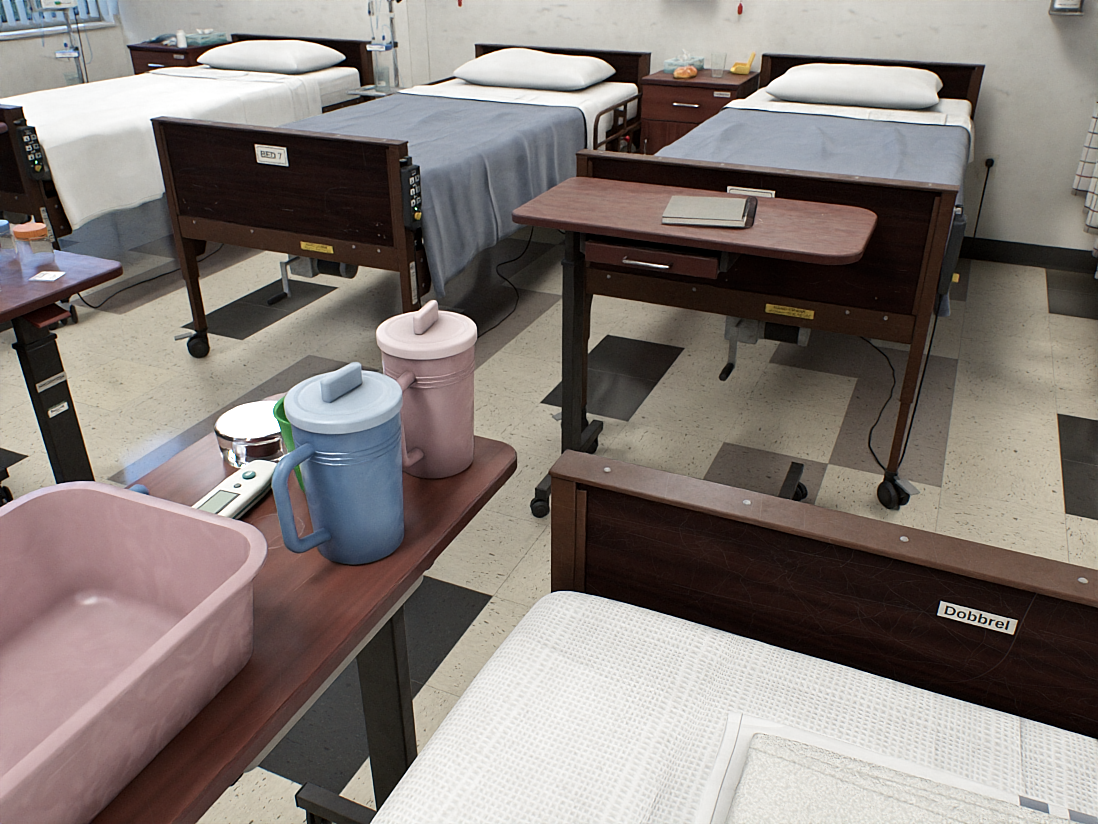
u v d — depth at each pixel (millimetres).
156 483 1045
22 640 808
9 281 1776
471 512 1009
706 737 847
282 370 3174
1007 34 3779
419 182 2635
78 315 3619
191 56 5056
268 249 2920
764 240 1867
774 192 2202
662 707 880
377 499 882
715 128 3233
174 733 706
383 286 3901
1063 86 3776
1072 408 2919
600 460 1054
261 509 999
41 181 3315
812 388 3046
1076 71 3736
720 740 772
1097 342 3374
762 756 728
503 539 2306
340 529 888
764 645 961
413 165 2596
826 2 4003
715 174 2244
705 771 813
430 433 1018
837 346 3346
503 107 3724
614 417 2870
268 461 1049
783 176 2172
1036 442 2730
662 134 4124
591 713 873
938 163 2758
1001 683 924
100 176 3531
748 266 2311
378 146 2587
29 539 813
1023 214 4044
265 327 3510
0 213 3538
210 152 2851
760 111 3532
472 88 4180
